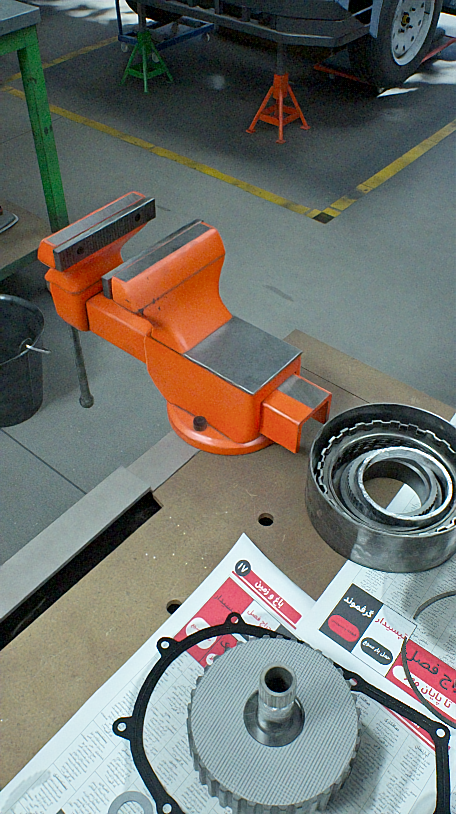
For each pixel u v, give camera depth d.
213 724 0.566
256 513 0.759
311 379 0.903
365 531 0.669
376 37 2.874
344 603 0.685
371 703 0.618
